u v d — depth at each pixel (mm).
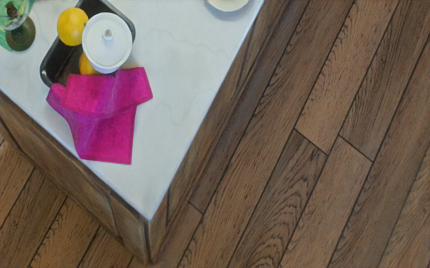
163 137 1471
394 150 2389
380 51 2487
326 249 2301
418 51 2486
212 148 2317
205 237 2316
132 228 1676
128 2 1556
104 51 1383
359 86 2453
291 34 2508
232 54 1520
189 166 1946
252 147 2397
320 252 2299
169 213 2043
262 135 2408
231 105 2335
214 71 1510
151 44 1528
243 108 2435
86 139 1445
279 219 2330
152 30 1537
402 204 2339
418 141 2397
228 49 1523
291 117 2425
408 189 2353
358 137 2403
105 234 2322
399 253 2296
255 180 2366
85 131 1431
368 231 2316
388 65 2473
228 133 2411
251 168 2377
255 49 2226
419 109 2428
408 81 2456
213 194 2354
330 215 2332
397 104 2434
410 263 2287
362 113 2426
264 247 2305
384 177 2364
